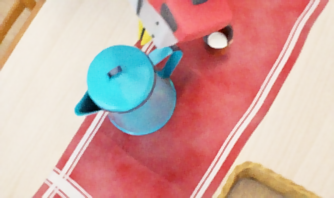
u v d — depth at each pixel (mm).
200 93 757
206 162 730
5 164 771
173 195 724
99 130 764
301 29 761
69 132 770
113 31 803
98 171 748
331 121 720
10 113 792
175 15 337
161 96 650
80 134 766
